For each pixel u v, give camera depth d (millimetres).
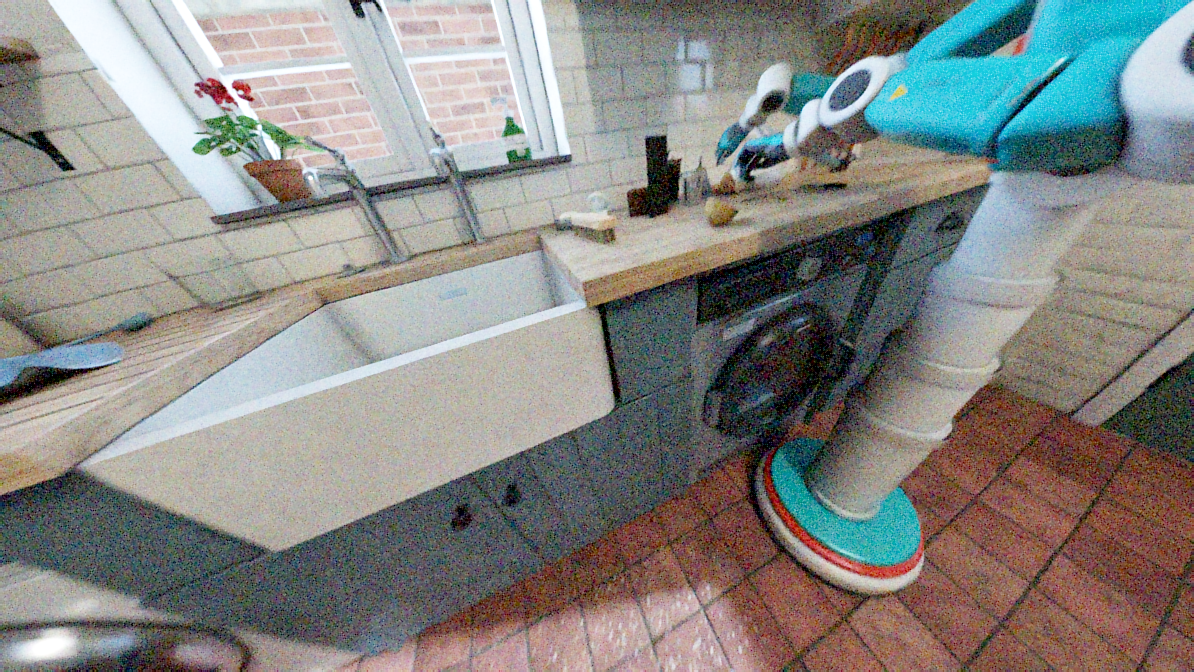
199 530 298
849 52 938
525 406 382
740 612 622
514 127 711
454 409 338
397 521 410
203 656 397
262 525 312
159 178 496
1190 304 624
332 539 378
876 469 522
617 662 585
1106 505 651
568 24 627
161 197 508
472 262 654
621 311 385
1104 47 128
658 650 591
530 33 714
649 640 608
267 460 277
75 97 412
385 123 703
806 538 634
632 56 706
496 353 323
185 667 379
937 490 761
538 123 819
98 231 491
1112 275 723
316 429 282
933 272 377
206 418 251
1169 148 117
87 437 225
